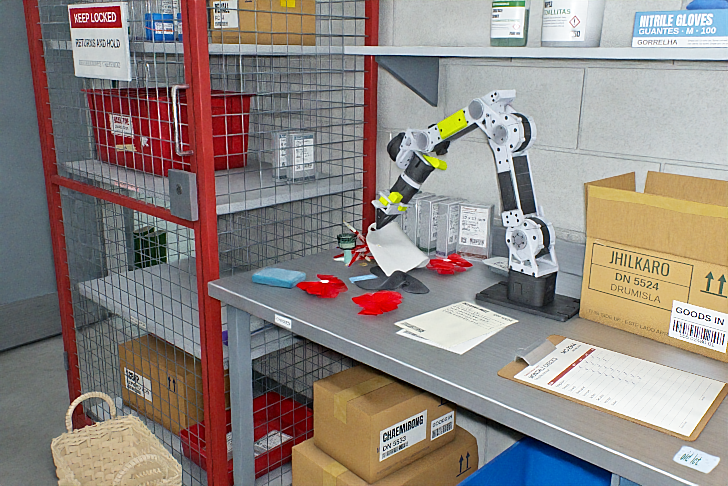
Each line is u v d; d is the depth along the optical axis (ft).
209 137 5.469
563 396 3.579
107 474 7.138
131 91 7.448
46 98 7.424
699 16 4.041
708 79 4.743
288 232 8.270
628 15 5.033
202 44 5.265
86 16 6.327
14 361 10.711
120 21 5.925
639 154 5.161
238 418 5.517
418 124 6.571
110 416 7.791
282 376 8.912
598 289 4.544
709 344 4.079
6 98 10.349
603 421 3.366
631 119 5.154
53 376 10.239
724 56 3.790
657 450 3.132
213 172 5.560
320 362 8.306
